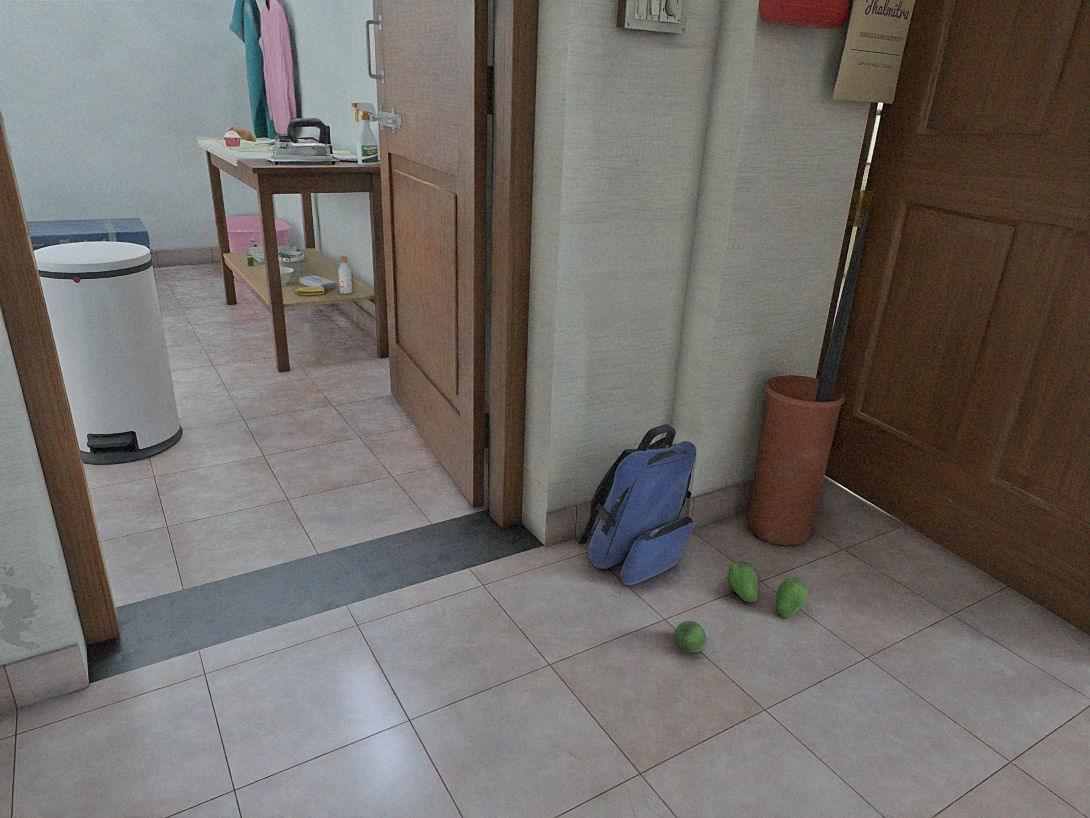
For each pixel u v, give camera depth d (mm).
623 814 1234
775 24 1594
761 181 1735
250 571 1793
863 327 2144
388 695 1450
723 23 1641
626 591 1784
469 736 1367
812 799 1278
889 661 1602
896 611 1761
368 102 3022
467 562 1864
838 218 1919
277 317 2924
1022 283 1721
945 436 1962
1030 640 1688
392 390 2813
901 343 2041
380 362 3169
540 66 1583
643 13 1501
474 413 1979
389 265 2593
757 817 1241
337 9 3142
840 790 1297
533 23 1556
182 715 1385
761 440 1954
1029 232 1692
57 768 1272
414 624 1642
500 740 1362
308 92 3707
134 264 2154
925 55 1864
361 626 1629
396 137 2294
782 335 1971
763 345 1946
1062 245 1635
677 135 1700
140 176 4333
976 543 1914
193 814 1203
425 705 1430
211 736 1344
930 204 1904
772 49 1614
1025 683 1561
